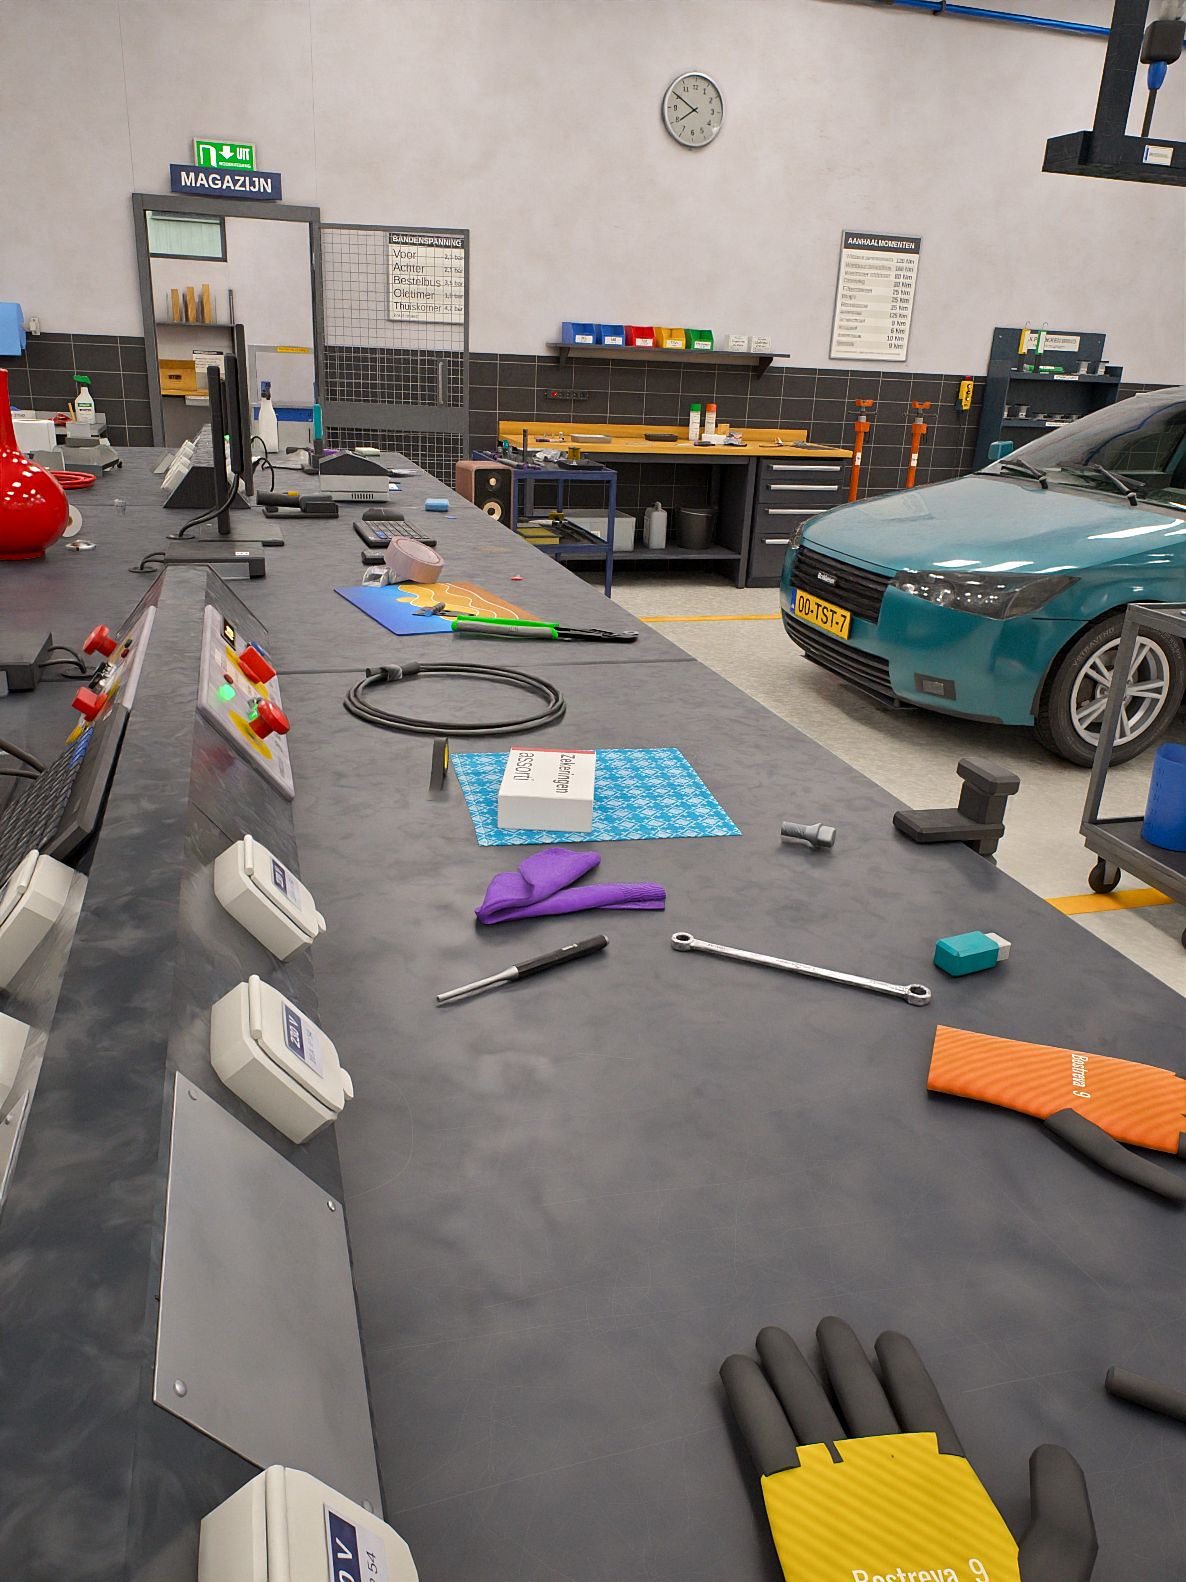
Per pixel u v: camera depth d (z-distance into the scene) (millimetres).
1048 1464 460
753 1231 606
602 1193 628
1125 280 8329
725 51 7021
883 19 7216
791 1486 446
